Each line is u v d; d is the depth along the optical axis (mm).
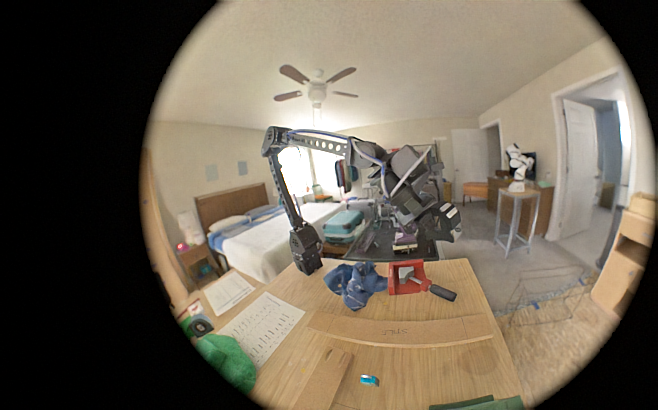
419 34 915
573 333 310
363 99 2285
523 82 1510
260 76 949
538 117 1519
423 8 619
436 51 1159
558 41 532
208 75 493
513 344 501
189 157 901
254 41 516
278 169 451
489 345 175
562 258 1054
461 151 3694
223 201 1514
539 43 679
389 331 245
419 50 1151
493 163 3799
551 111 1239
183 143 768
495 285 1105
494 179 2473
